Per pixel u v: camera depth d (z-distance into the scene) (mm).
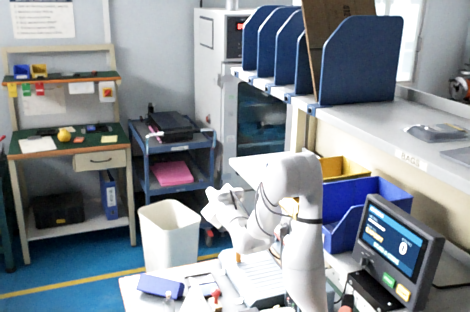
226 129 3335
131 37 3637
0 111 3470
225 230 3678
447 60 4860
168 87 3875
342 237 1162
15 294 3003
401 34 1182
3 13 3270
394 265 982
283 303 1643
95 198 3908
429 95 1179
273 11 1454
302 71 1262
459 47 4861
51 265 3315
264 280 1696
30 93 3158
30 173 3697
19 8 3292
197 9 3589
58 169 3767
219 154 3454
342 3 1240
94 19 3497
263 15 1581
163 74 3824
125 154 3279
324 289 996
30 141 3248
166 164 3696
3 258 3386
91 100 3637
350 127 1014
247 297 1626
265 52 1487
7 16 3285
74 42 3499
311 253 971
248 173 1649
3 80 3172
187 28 3772
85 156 3181
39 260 3371
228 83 3225
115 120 3733
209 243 3530
